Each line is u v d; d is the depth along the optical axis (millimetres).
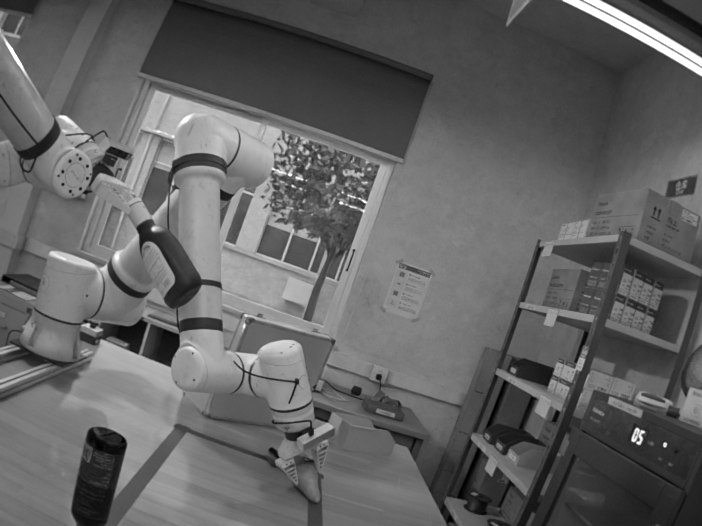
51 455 1004
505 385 3283
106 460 700
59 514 810
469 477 3253
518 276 3447
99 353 1877
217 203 1355
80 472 702
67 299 1502
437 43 3413
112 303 1629
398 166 3387
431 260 3401
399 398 3381
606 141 3466
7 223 3058
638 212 2066
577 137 3490
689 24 1991
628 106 3267
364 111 3354
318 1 3283
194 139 1349
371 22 3378
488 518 2593
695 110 2470
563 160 3479
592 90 3504
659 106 2862
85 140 1194
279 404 1275
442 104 3413
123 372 1782
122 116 3244
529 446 2439
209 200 1333
